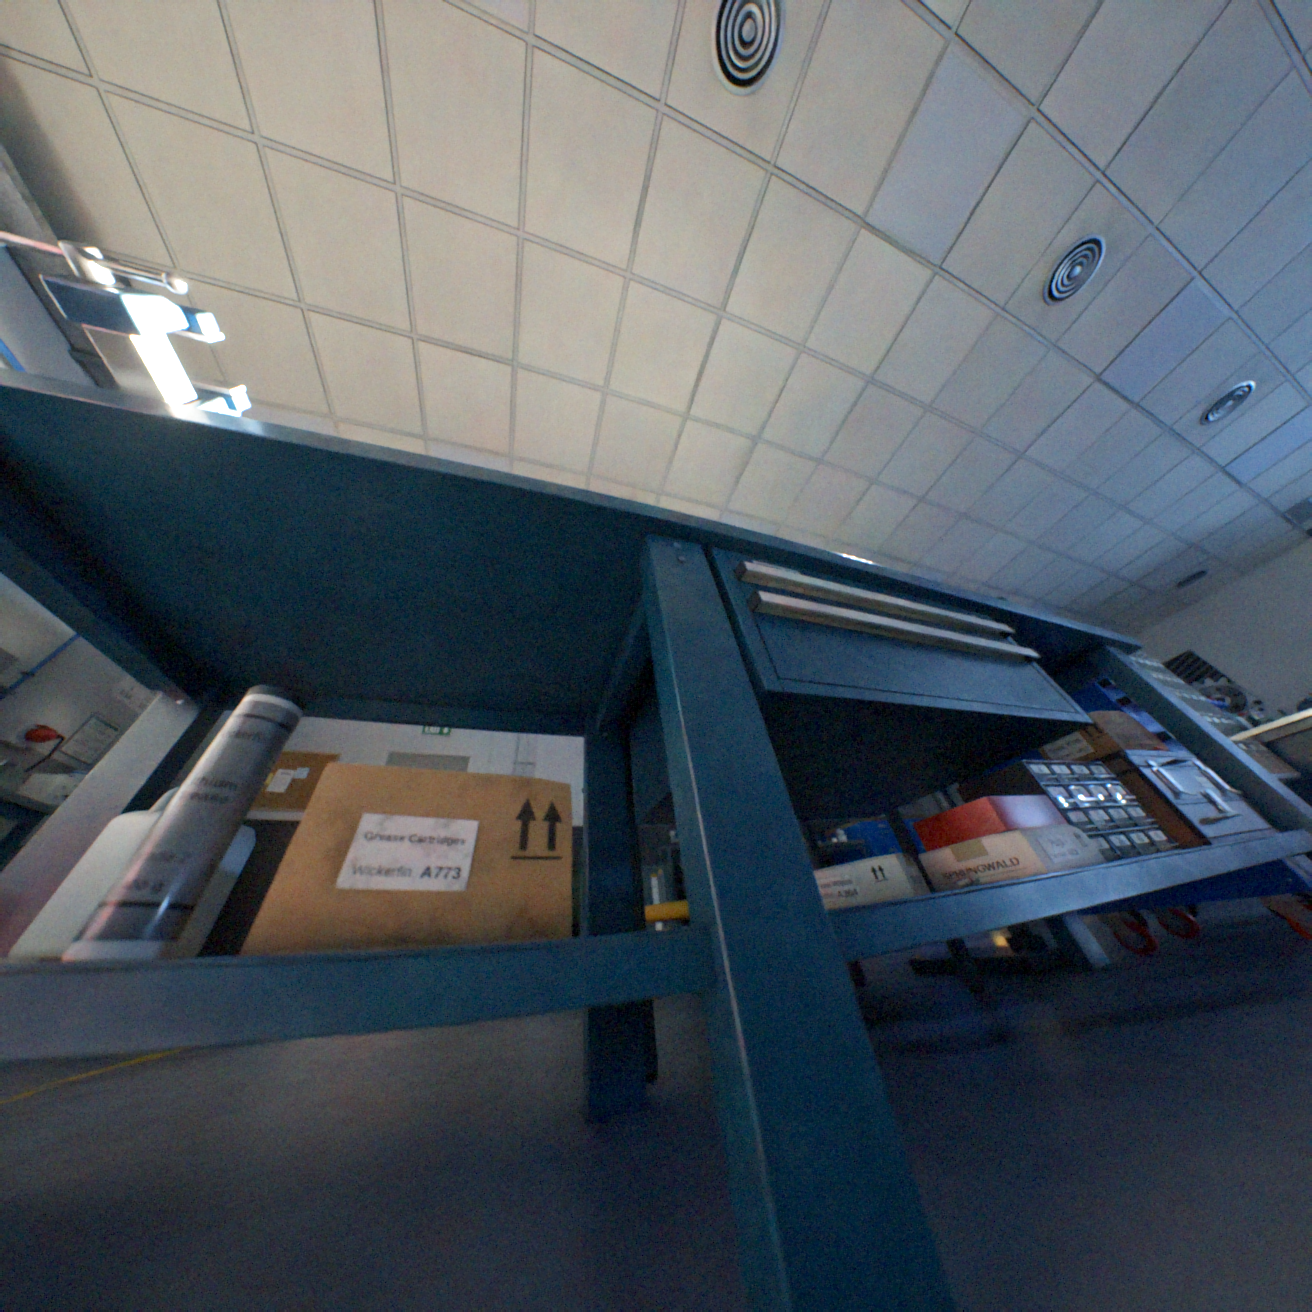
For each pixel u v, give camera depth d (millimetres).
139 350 433
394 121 1436
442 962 226
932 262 1938
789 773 719
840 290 2022
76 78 1245
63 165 1393
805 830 1779
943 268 1964
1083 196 1755
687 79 1425
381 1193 410
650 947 265
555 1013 1562
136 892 233
